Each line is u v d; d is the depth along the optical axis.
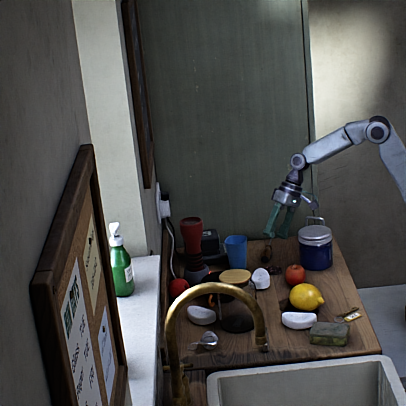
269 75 2.588
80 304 0.943
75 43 1.179
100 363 1.049
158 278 1.966
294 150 2.679
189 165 2.688
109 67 1.916
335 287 2.416
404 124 3.725
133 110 2.083
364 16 3.543
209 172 2.699
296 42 2.552
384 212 3.879
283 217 2.763
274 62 2.573
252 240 2.791
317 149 2.386
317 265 2.515
